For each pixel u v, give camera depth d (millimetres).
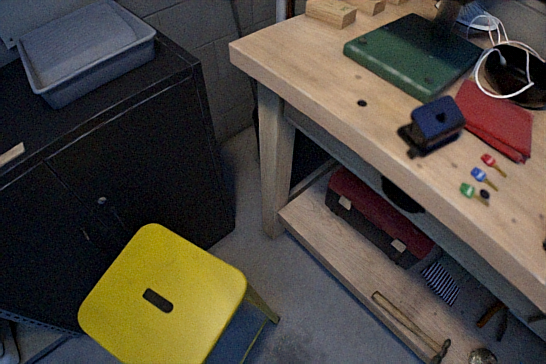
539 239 349
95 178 629
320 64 553
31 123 530
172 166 789
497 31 691
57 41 636
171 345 502
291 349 1063
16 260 590
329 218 1103
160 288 562
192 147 796
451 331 861
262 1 1159
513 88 483
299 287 1200
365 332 1093
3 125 530
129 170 689
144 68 617
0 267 564
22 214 538
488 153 436
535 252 339
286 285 1205
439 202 403
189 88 658
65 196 596
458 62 529
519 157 420
